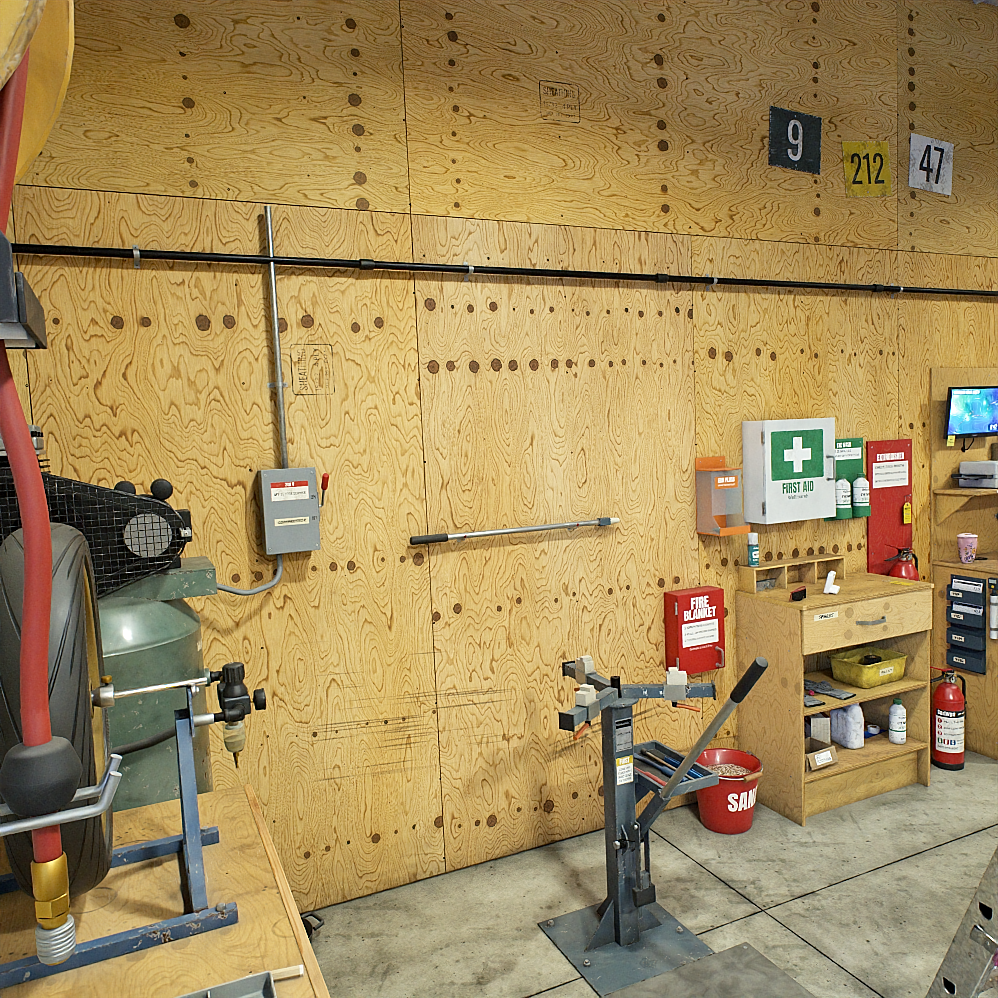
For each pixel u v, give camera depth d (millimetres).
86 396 2482
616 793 2552
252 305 2670
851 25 3687
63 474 2468
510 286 3053
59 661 1105
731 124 3438
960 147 4032
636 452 3333
